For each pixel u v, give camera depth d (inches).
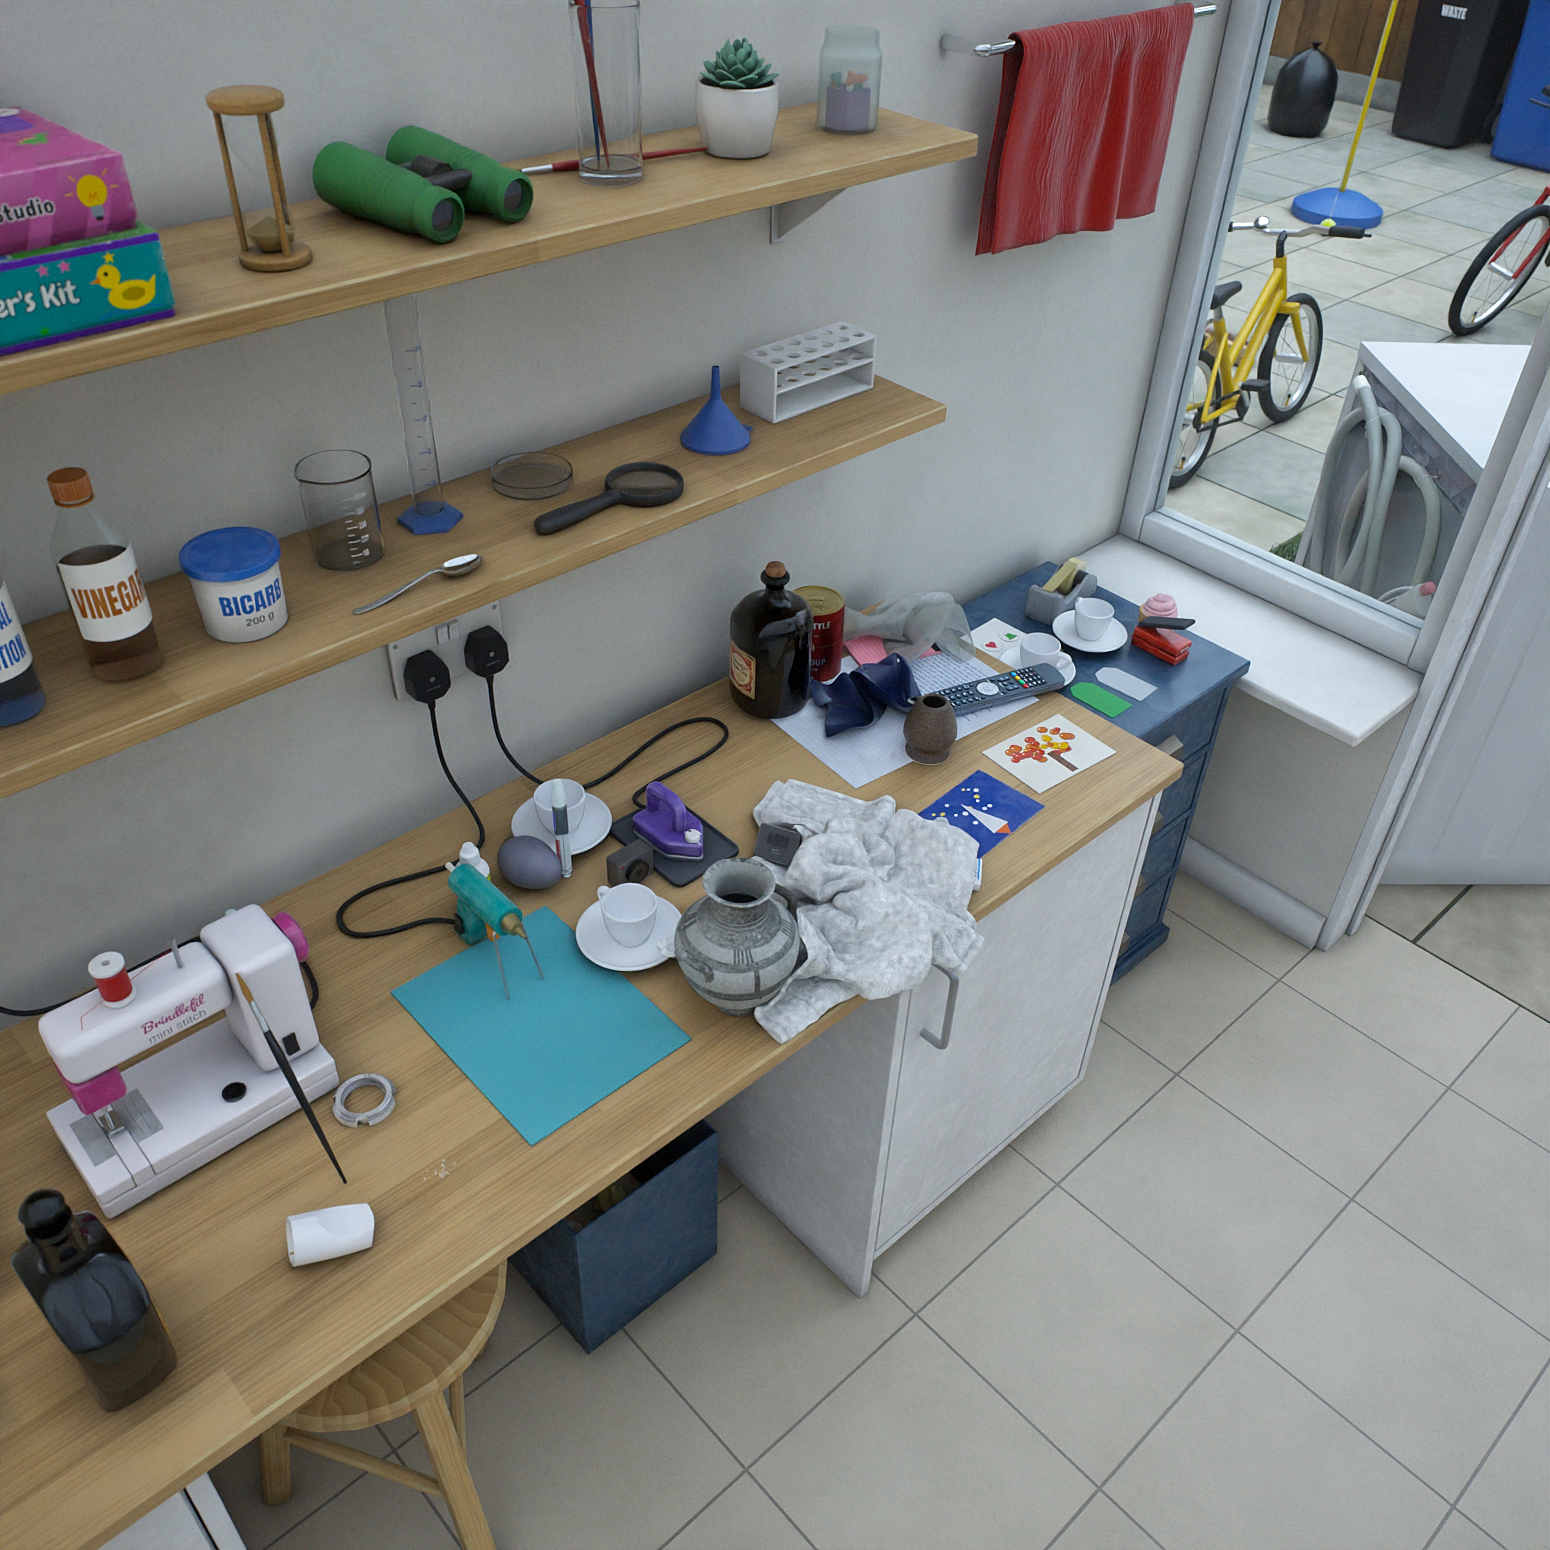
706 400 65.27
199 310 39.65
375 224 46.21
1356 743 82.99
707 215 50.19
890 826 62.24
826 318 69.04
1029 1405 73.75
